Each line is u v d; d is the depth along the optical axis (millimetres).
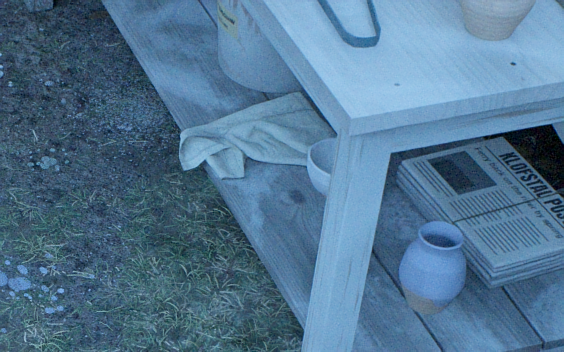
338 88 2063
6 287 2910
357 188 2152
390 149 2123
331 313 2307
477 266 2612
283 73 2954
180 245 3010
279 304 2898
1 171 3149
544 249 2601
